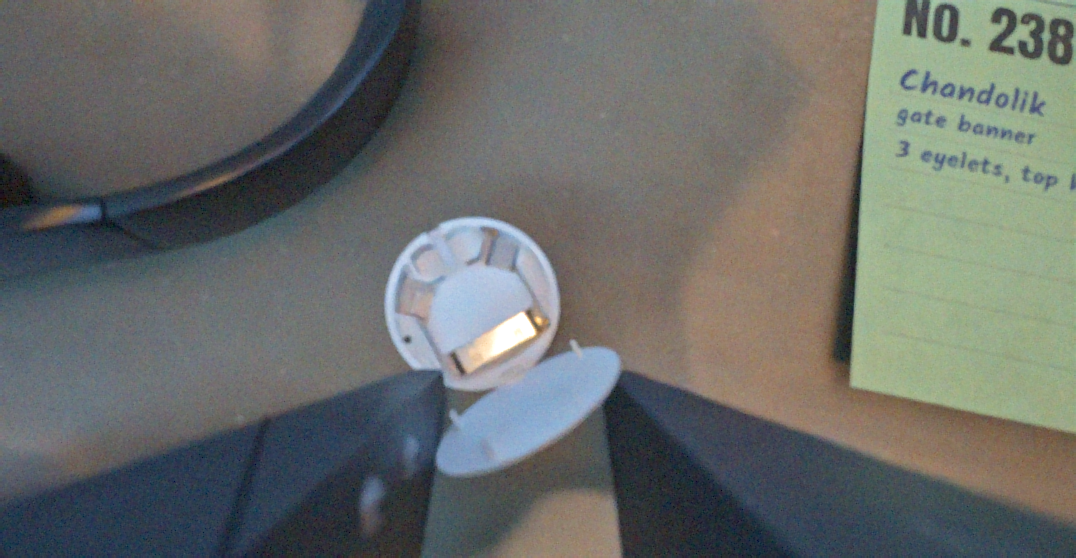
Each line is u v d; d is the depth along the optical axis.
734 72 0.161
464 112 0.158
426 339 0.132
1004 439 0.145
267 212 0.138
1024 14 0.165
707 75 0.161
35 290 0.148
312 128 0.120
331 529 0.052
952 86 0.161
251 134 0.156
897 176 0.154
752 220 0.154
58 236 0.110
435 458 0.114
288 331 0.147
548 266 0.135
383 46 0.127
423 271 0.141
